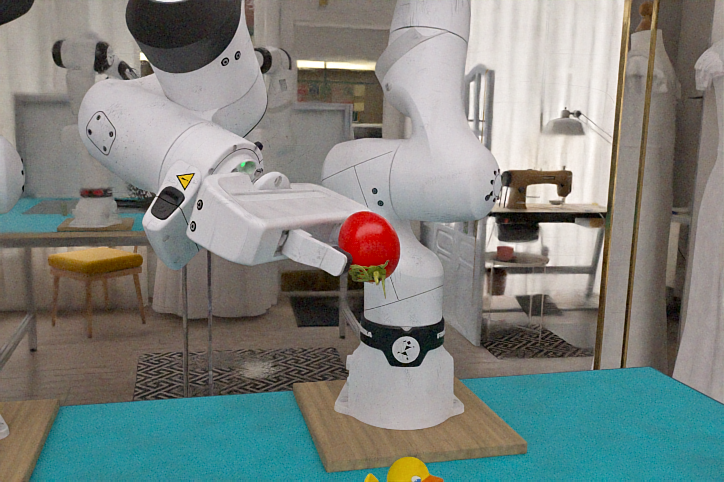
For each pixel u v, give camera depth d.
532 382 1.194
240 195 0.565
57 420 0.995
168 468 0.865
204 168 0.595
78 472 0.849
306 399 1.050
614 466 0.900
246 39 0.644
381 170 0.923
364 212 0.577
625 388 1.177
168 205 0.585
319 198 0.642
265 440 0.948
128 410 1.035
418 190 0.900
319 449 0.903
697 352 2.078
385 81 0.951
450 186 0.880
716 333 2.038
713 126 2.269
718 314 2.028
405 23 0.935
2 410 0.983
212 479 0.841
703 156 2.279
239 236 0.512
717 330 2.032
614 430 1.009
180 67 0.613
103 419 1.002
